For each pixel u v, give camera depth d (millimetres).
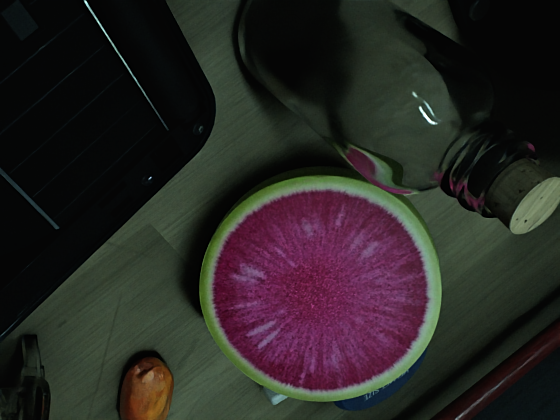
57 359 246
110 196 179
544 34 254
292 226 226
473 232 352
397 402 428
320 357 236
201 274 232
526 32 262
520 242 387
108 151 173
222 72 210
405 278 228
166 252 243
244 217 226
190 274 257
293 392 240
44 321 232
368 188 221
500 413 490
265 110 229
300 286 230
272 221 226
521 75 282
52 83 154
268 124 233
